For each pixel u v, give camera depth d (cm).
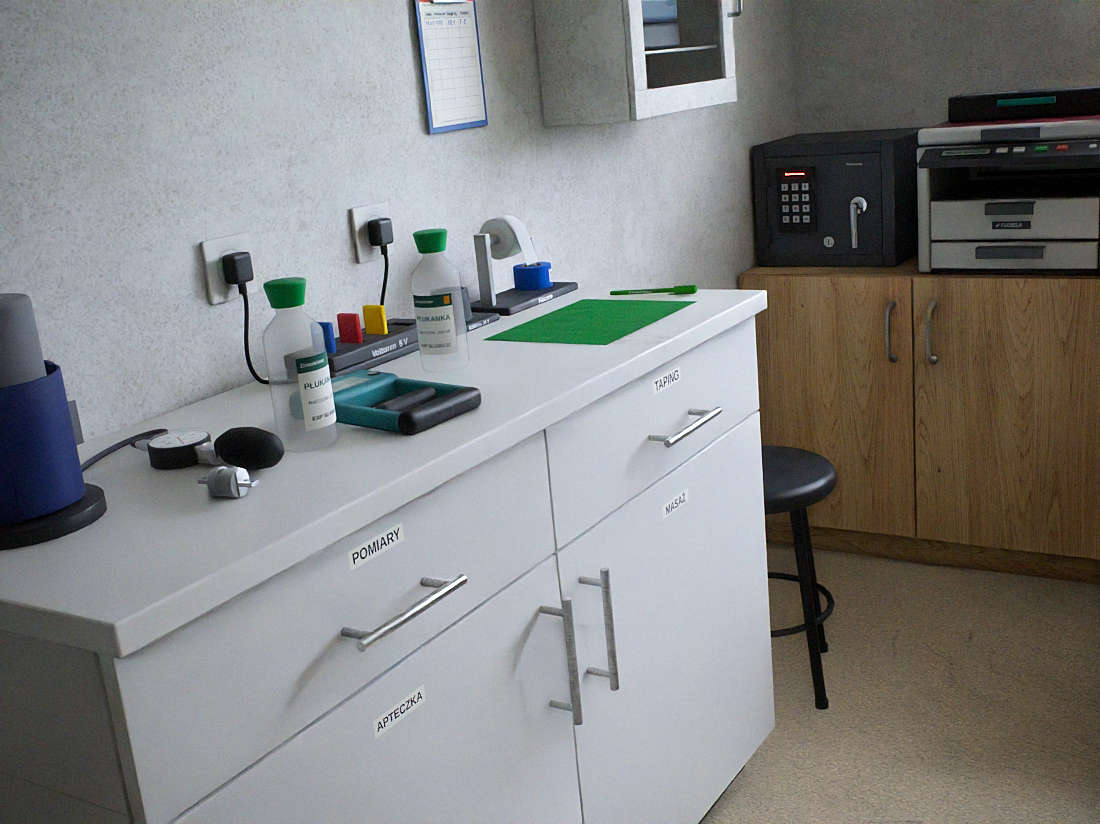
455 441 136.1
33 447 116.5
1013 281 274.6
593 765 167.8
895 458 300.4
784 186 306.3
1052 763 221.2
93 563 110.2
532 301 206.3
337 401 147.1
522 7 223.2
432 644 135.3
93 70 148.4
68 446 120.2
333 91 183.5
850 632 276.7
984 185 296.2
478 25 212.5
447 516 136.1
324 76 181.7
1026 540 289.2
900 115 321.8
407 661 131.8
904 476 300.4
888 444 300.3
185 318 162.8
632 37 217.8
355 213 187.9
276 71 173.5
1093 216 263.4
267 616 113.7
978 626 273.8
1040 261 271.5
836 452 307.9
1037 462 282.9
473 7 209.2
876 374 297.0
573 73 224.9
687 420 185.2
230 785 111.2
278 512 118.8
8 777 112.7
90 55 147.9
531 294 210.4
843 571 308.4
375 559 126.2
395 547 128.8
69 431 120.7
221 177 166.4
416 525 131.5
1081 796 211.1
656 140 269.5
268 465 130.7
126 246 154.1
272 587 114.0
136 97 153.9
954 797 214.2
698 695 195.1
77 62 146.5
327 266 184.9
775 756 231.6
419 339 168.1
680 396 182.7
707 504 193.2
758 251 315.8
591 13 219.8
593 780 168.0
